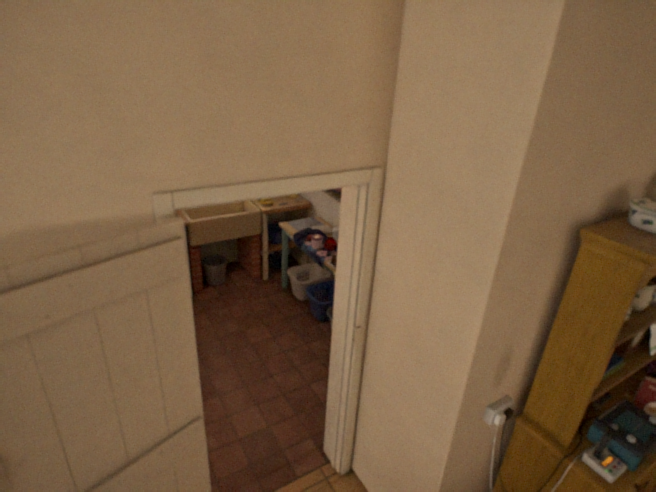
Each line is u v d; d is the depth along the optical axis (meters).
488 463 2.234
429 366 1.905
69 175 1.268
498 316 1.645
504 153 1.376
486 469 2.254
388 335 2.142
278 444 2.929
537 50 1.222
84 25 1.146
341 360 2.401
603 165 1.610
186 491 1.909
